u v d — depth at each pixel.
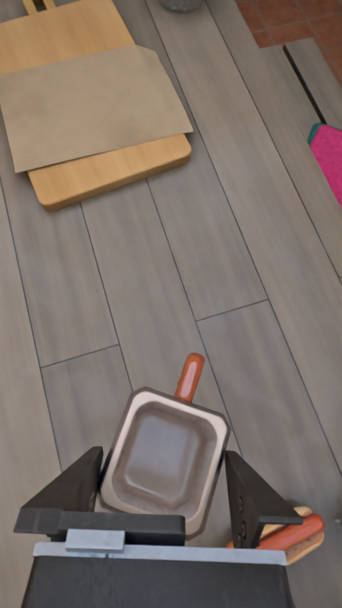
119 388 0.524
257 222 0.605
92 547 0.149
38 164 0.609
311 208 0.613
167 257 0.585
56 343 0.543
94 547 0.149
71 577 0.145
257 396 0.522
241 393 0.523
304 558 0.464
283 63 1.104
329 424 0.512
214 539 0.469
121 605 0.138
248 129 0.660
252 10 1.799
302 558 0.464
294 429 0.509
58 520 0.161
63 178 0.604
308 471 0.494
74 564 0.148
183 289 0.569
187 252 0.588
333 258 0.587
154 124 0.636
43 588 0.142
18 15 0.740
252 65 0.705
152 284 0.571
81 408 0.516
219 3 0.754
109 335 0.547
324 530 0.473
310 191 0.623
